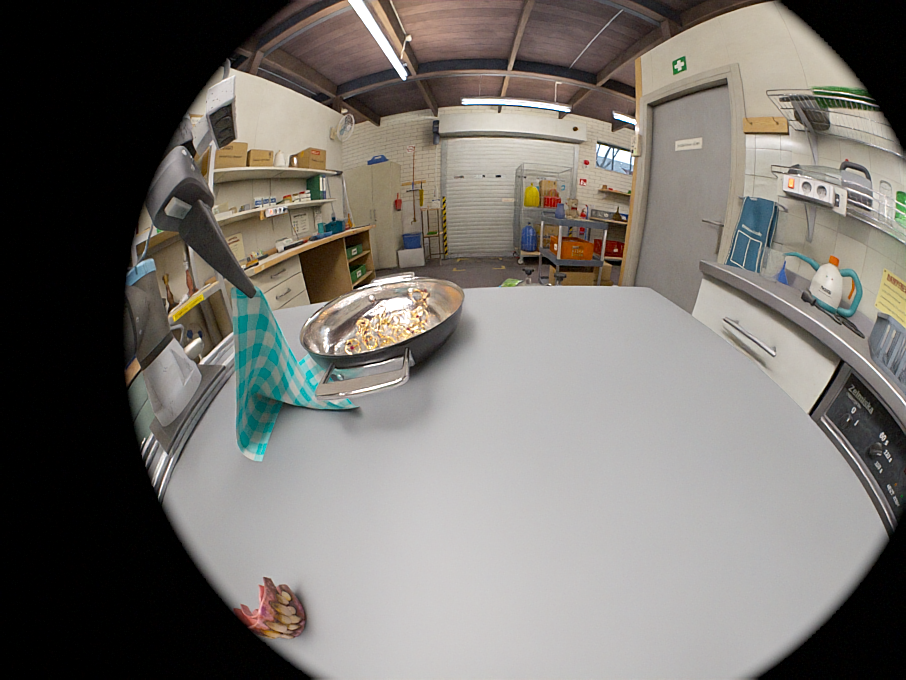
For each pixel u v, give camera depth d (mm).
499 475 140
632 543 95
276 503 67
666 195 1350
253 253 806
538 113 3194
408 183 3397
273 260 713
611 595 67
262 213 761
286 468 96
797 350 284
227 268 65
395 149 2991
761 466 121
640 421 184
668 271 1489
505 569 84
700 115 796
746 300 420
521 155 3566
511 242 4396
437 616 51
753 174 622
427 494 120
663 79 850
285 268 880
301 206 1327
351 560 64
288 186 1093
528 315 354
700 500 112
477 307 372
